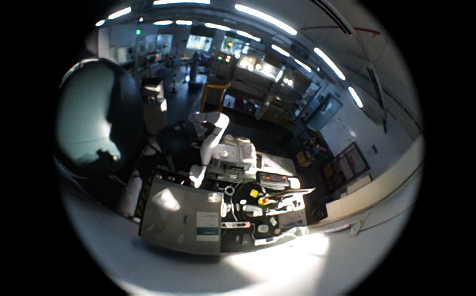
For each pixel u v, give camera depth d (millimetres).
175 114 2400
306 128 2524
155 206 520
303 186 2400
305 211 714
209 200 704
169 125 783
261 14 937
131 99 723
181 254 456
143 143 1619
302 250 496
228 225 791
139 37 1327
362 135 2069
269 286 168
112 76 429
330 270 130
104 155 489
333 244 367
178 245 420
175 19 1949
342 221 863
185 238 471
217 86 1806
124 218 704
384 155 1208
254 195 1088
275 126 3671
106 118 451
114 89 478
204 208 654
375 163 1480
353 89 1672
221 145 881
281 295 97
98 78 285
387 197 364
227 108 3308
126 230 418
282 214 949
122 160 769
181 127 835
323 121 4006
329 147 3398
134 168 1272
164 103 1510
